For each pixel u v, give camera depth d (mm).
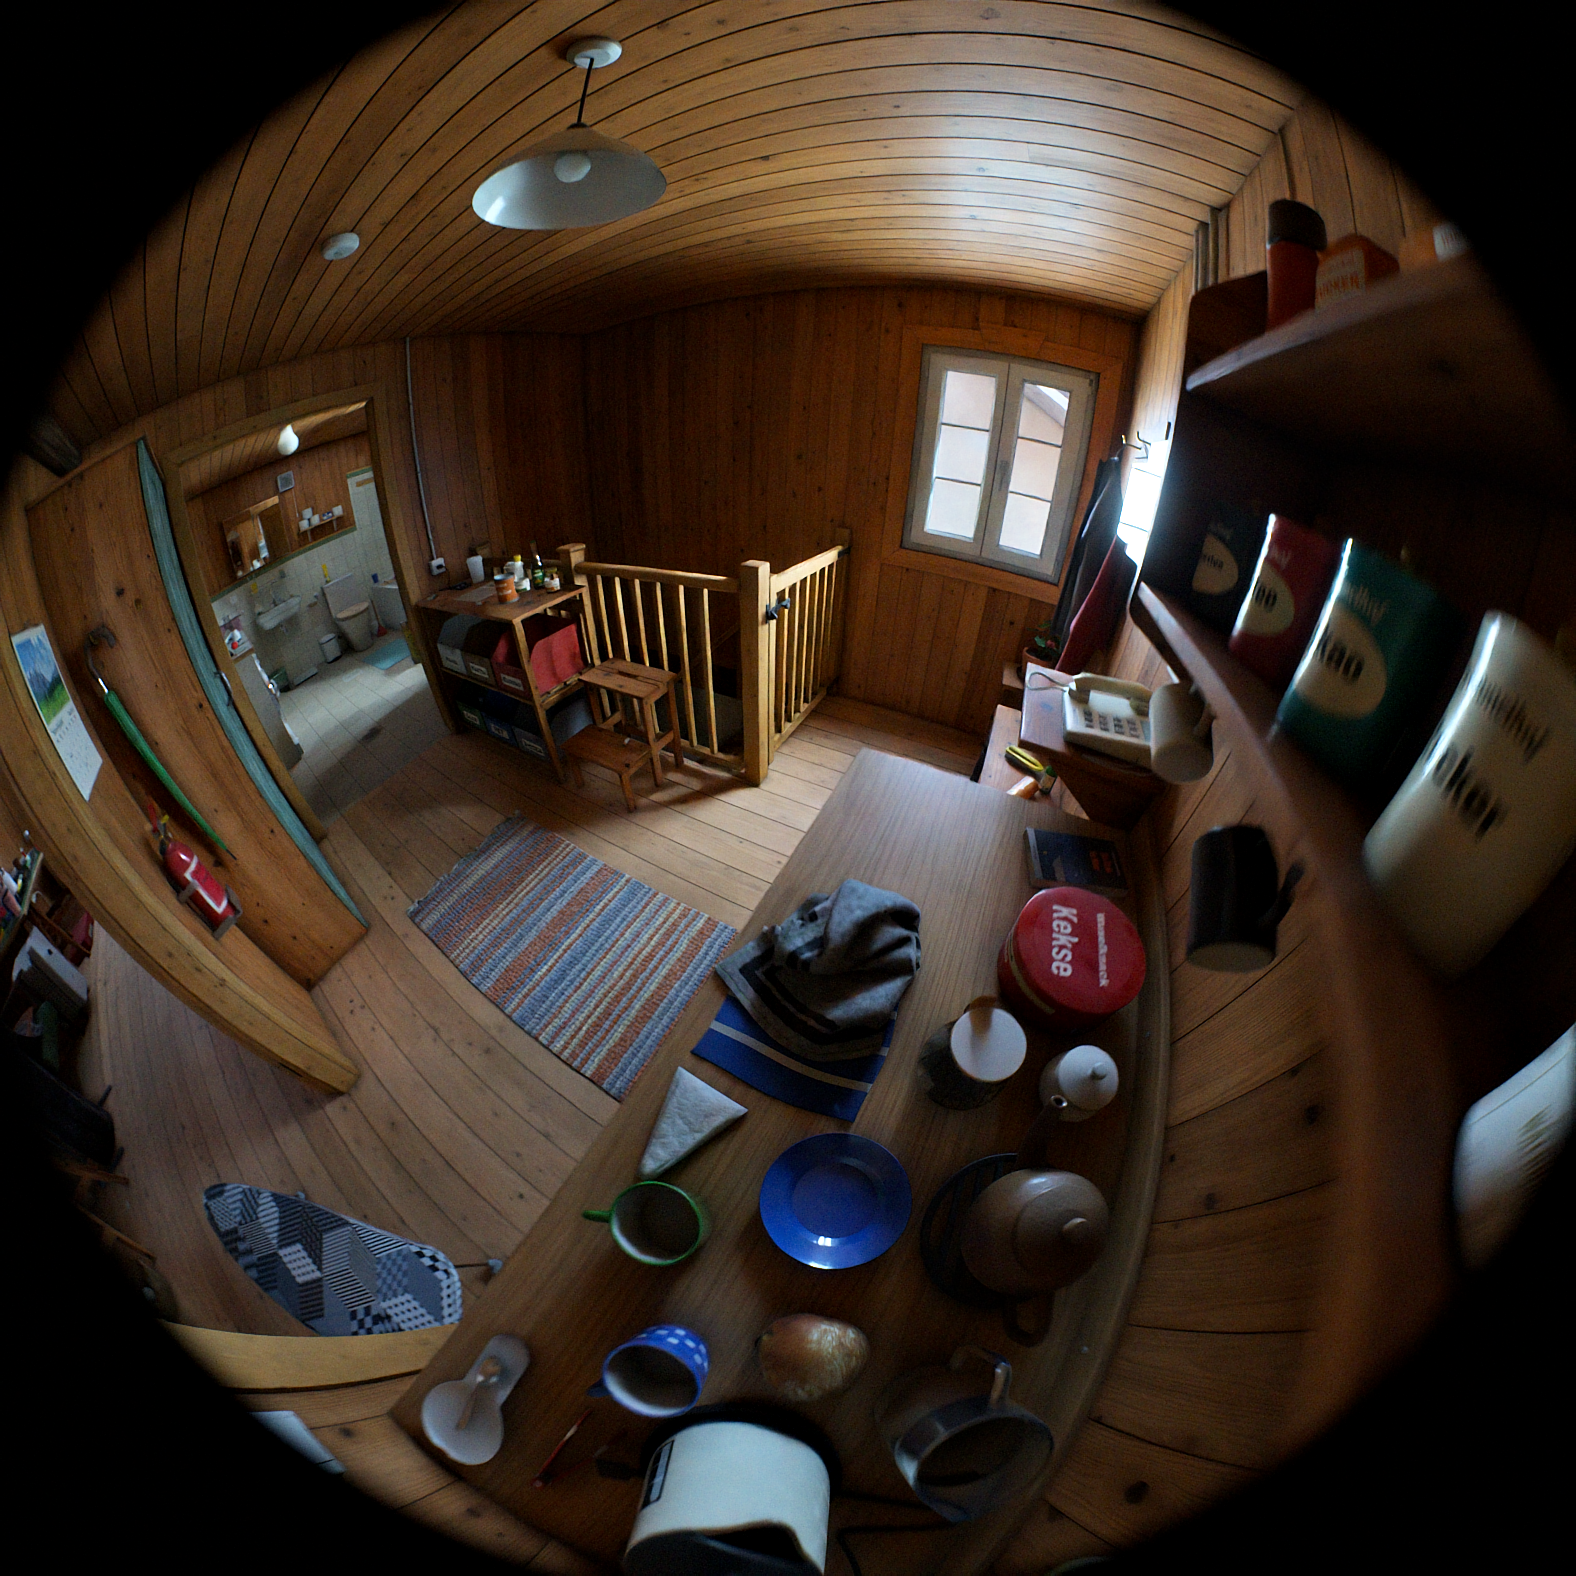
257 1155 495
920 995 543
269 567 2402
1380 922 92
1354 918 97
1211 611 370
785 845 1919
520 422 1979
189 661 545
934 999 539
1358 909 100
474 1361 128
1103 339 1184
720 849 1882
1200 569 375
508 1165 864
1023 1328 212
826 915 602
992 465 1764
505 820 1910
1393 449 122
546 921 1536
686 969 1455
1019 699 2374
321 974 1130
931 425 1764
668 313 1785
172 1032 579
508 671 1793
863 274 1288
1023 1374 165
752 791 2161
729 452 2222
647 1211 321
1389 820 107
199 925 530
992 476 1795
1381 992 71
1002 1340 205
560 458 2360
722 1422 130
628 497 2635
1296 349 111
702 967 1466
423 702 2691
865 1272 286
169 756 525
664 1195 337
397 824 1815
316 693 2833
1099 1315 189
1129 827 798
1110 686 810
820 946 561
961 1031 399
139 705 398
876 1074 462
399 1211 629
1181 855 572
